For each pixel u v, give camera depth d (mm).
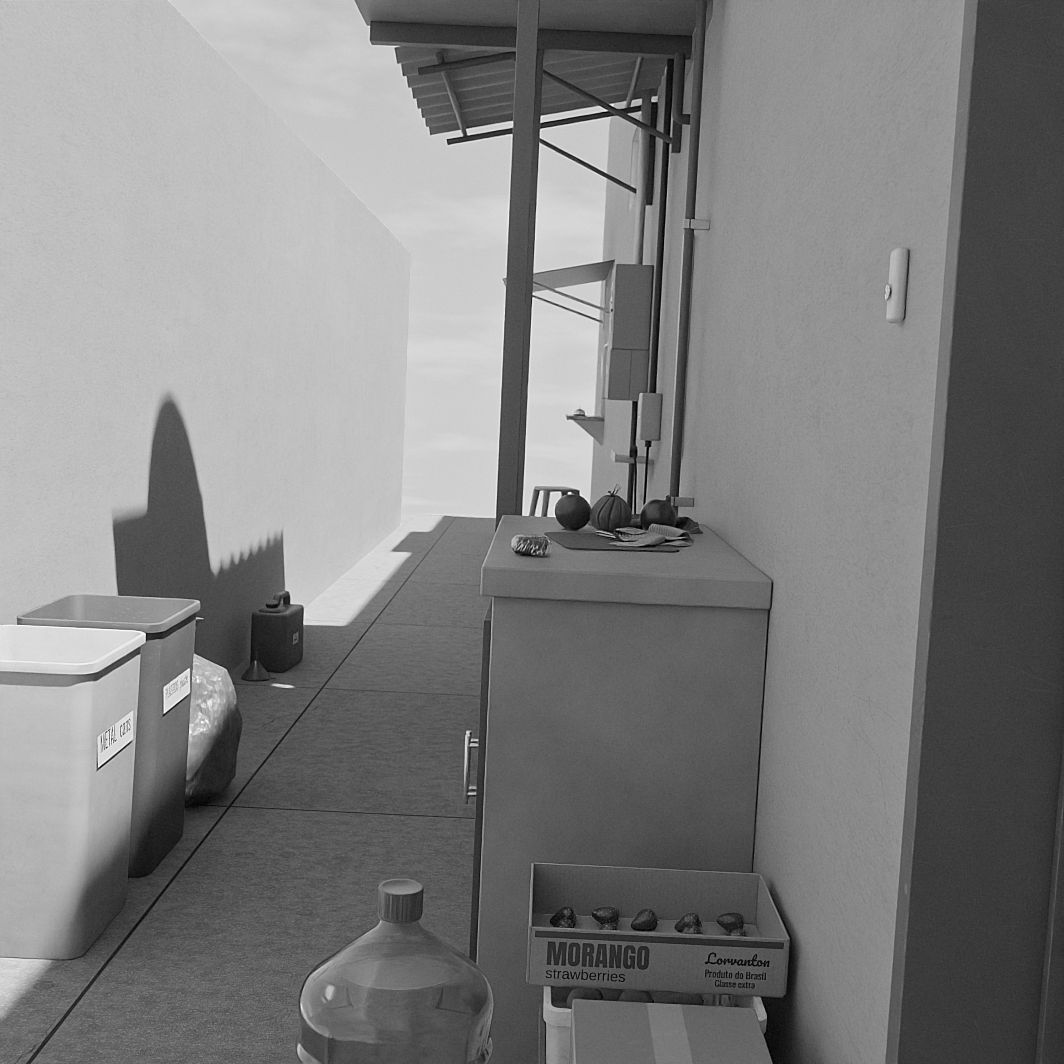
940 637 1308
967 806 1324
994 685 1312
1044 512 1296
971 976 1340
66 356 3400
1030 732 1316
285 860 3288
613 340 5289
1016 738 1317
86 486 3594
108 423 3749
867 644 1564
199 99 4526
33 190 3136
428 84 4668
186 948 2753
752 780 2265
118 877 2891
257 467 5708
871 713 1531
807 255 2054
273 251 5824
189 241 4486
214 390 4915
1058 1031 1331
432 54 4300
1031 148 1263
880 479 1540
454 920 2964
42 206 3195
